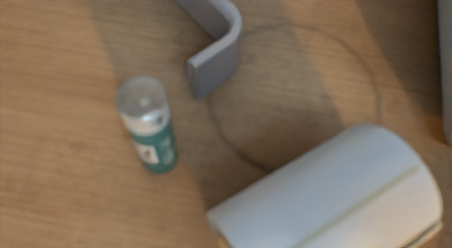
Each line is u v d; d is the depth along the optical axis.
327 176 0.114
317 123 0.166
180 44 0.179
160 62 0.175
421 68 0.179
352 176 0.113
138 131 0.116
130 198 0.150
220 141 0.161
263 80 0.173
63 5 0.185
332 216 0.107
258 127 0.164
